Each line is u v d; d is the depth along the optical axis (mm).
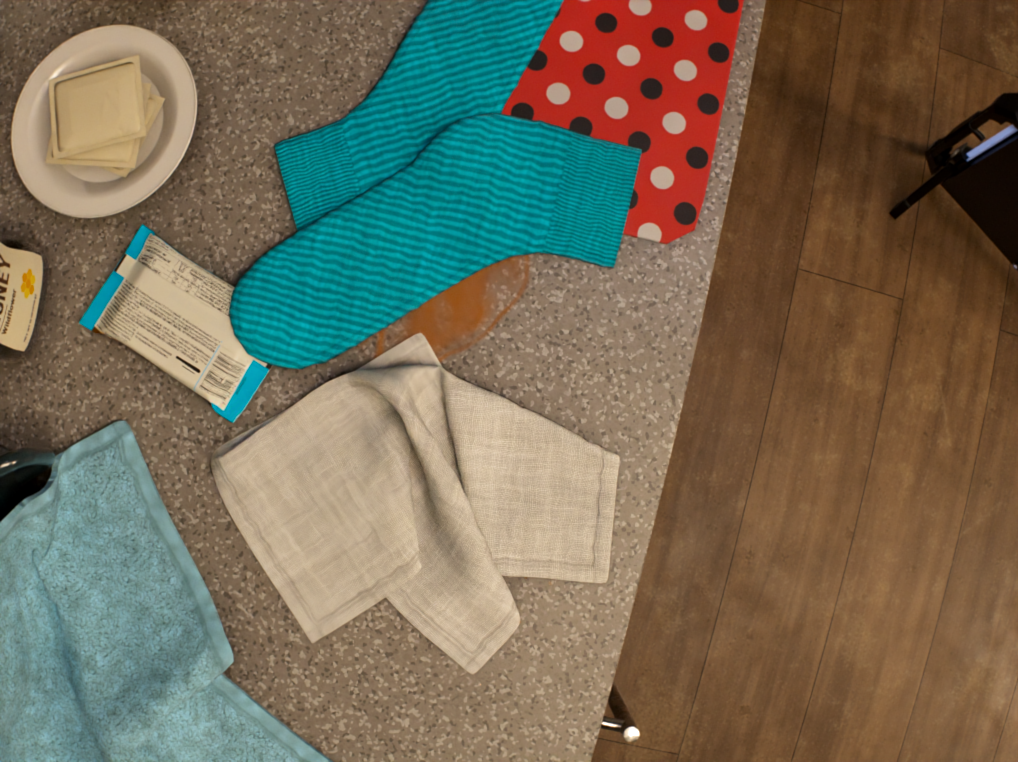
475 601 602
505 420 604
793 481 1524
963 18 1552
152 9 626
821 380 1530
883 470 1525
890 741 1510
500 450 607
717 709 1512
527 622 613
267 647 612
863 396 1529
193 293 605
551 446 608
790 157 1542
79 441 616
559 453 609
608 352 618
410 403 590
